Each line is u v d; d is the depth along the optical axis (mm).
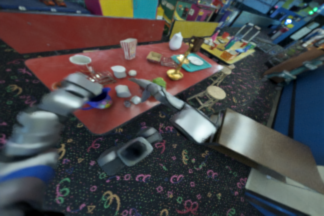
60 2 1456
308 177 928
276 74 2674
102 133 436
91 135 1015
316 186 895
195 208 907
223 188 1060
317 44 3990
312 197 1271
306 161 1035
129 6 1817
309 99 1773
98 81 566
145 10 2040
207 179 1068
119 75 613
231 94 2109
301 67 2364
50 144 199
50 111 182
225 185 1082
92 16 780
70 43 841
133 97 544
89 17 775
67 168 835
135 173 935
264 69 3571
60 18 689
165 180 966
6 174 157
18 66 1222
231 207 984
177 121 160
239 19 6350
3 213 91
